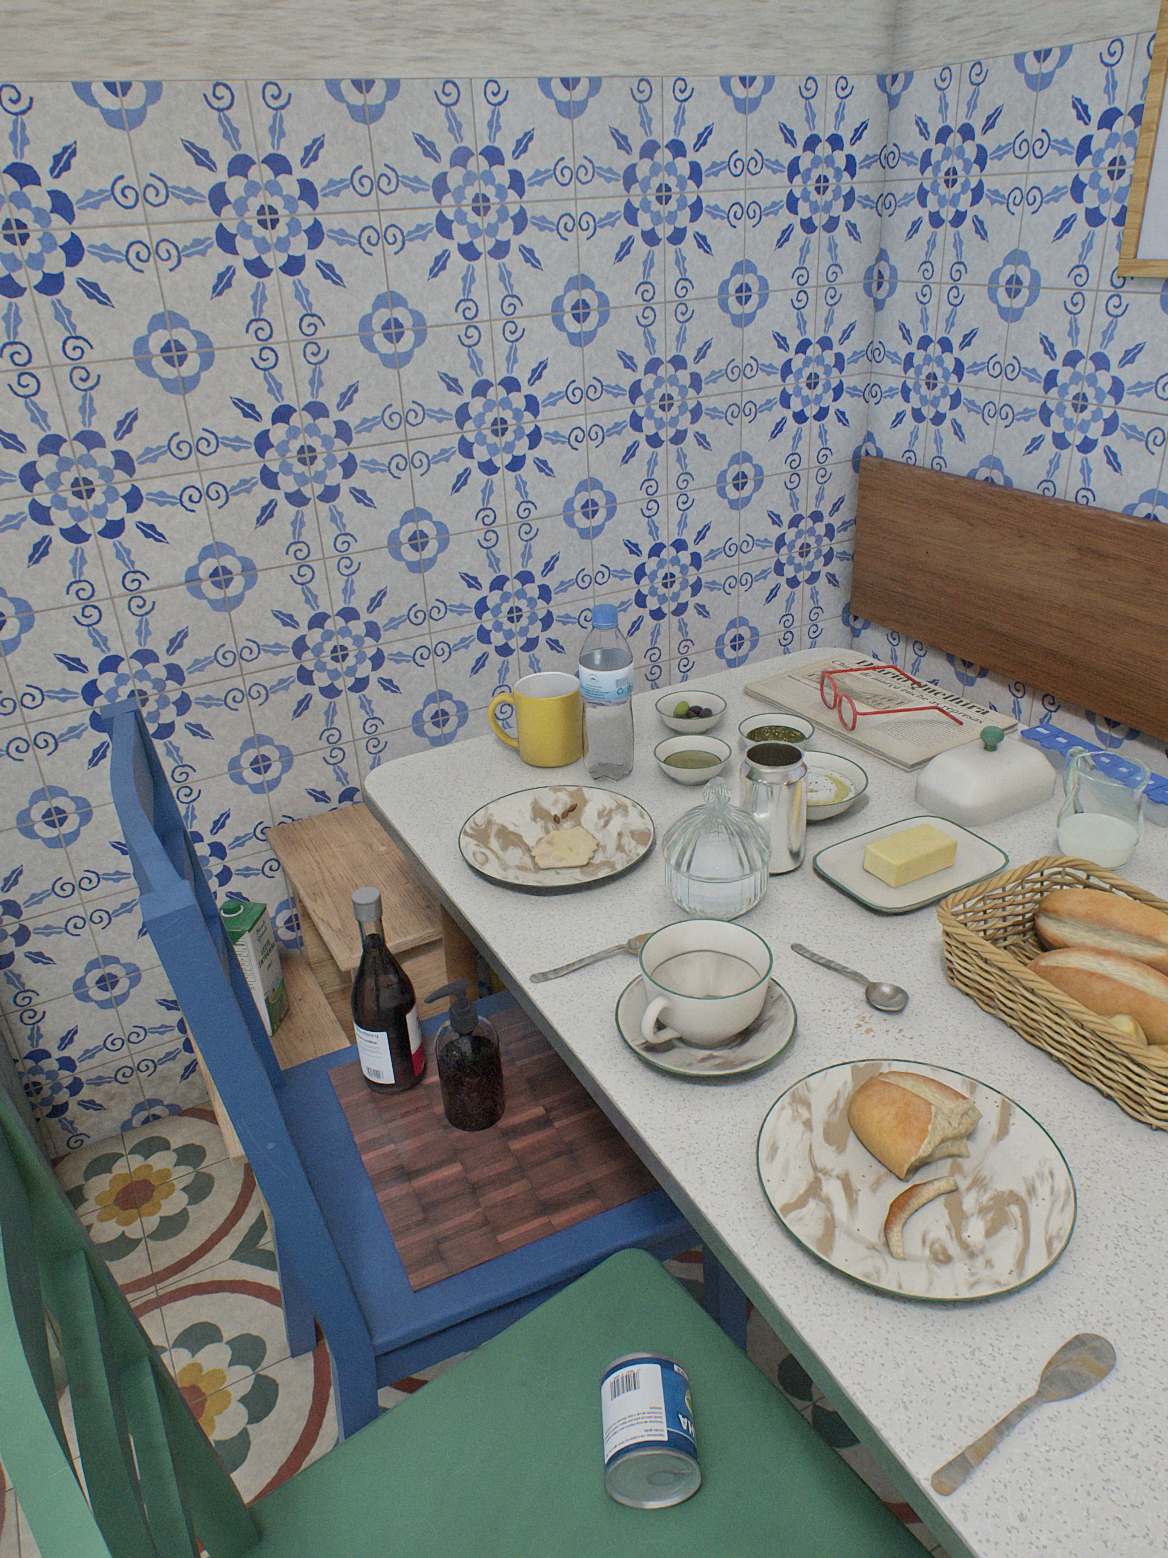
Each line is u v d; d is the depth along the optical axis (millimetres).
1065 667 1720
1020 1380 620
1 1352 449
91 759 1582
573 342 1677
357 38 1383
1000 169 1623
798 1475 867
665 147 1625
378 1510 859
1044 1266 661
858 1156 761
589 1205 1106
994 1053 852
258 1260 1614
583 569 1844
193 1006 765
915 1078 760
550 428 1715
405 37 1408
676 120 1617
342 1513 859
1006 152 1607
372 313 1522
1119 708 1652
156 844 809
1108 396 1565
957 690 1981
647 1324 989
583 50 1517
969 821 1146
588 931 1021
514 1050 1313
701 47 1592
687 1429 845
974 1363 631
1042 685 1769
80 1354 593
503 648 1832
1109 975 843
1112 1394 611
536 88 1507
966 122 1653
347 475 1595
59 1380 1447
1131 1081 767
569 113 1541
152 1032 1805
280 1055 1635
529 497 1745
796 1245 707
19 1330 464
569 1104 1230
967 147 1663
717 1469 874
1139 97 1416
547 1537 836
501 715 1882
